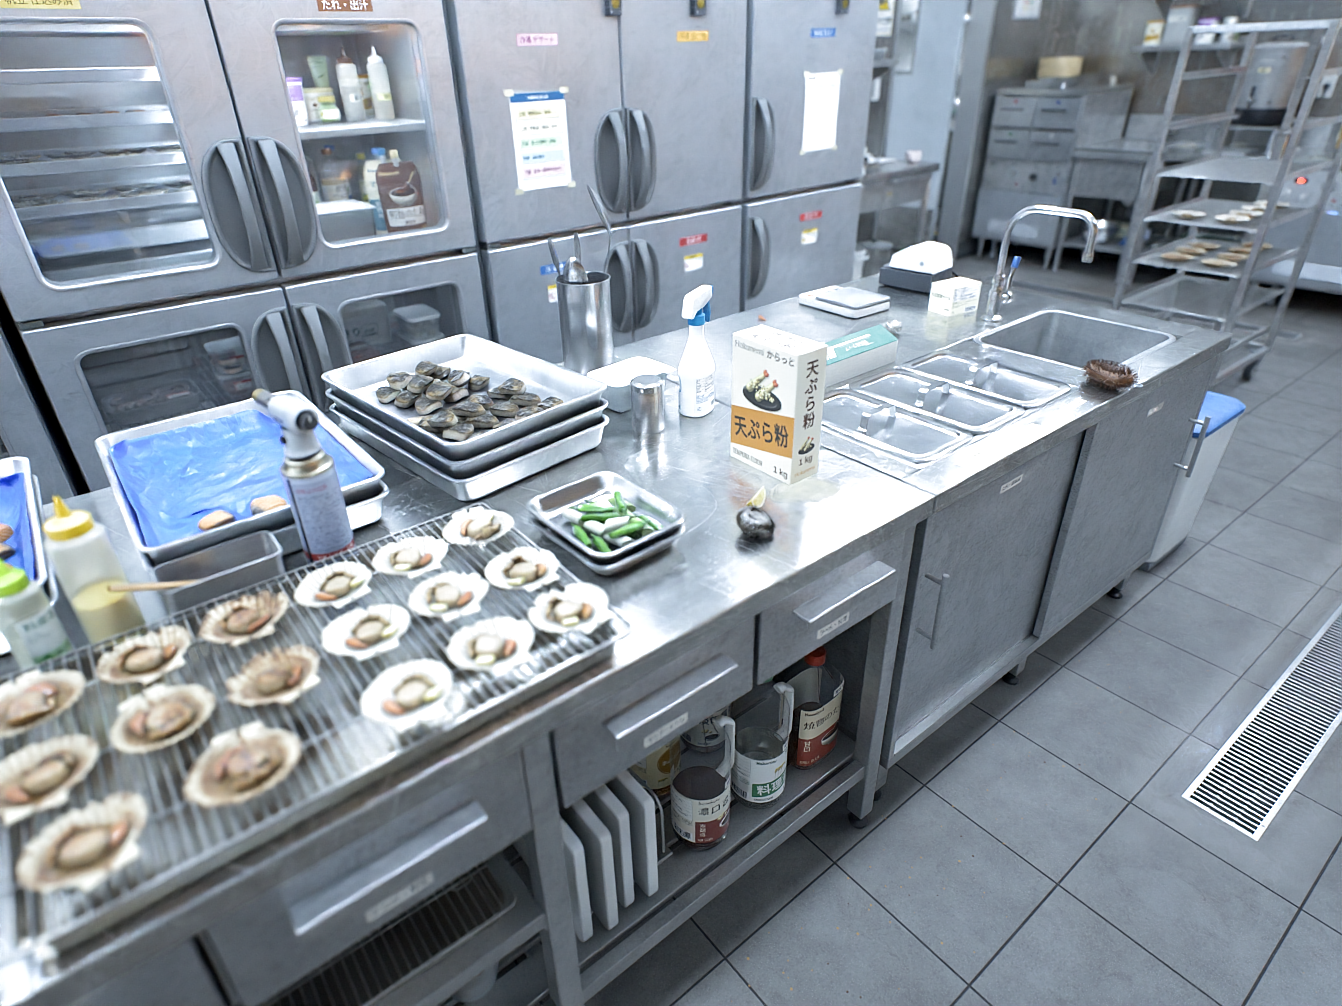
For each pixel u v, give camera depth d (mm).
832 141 3477
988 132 5582
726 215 3257
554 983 1153
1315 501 2734
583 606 957
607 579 1095
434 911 1065
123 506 1141
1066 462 1650
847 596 1171
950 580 1510
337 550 1109
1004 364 1774
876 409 1500
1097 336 2042
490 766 873
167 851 737
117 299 2074
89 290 2031
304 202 2259
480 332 2756
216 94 2044
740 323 2100
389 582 1103
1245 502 2742
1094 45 5471
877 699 1464
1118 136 5433
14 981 640
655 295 3174
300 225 2274
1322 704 1925
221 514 1177
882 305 2143
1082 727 1873
